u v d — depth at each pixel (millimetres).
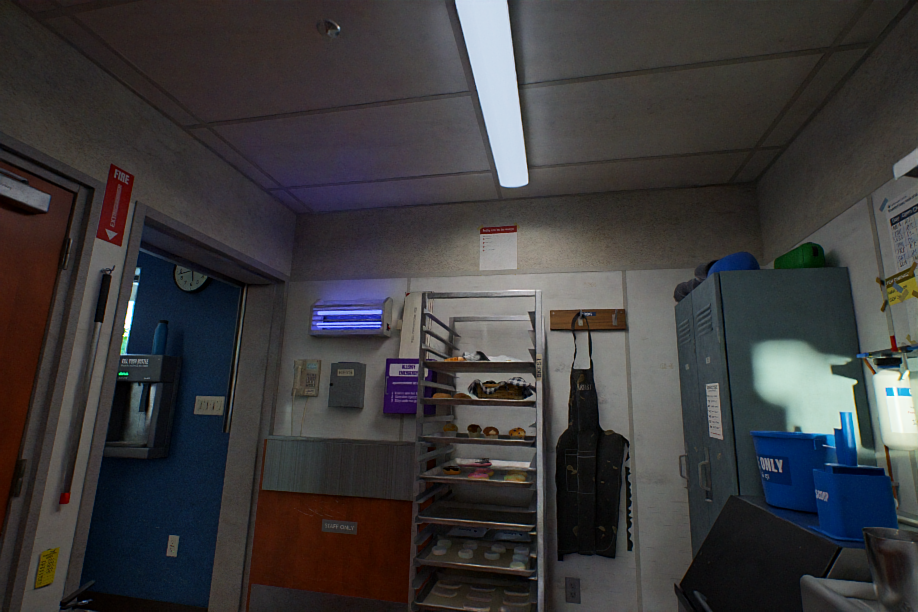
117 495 2837
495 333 2537
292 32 1513
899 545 769
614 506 2172
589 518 2151
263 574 2414
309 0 1390
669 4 1369
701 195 2452
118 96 1767
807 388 1610
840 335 1622
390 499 2352
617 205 2538
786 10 1377
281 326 2776
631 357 2359
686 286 2221
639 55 1568
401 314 2680
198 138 2135
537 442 1771
